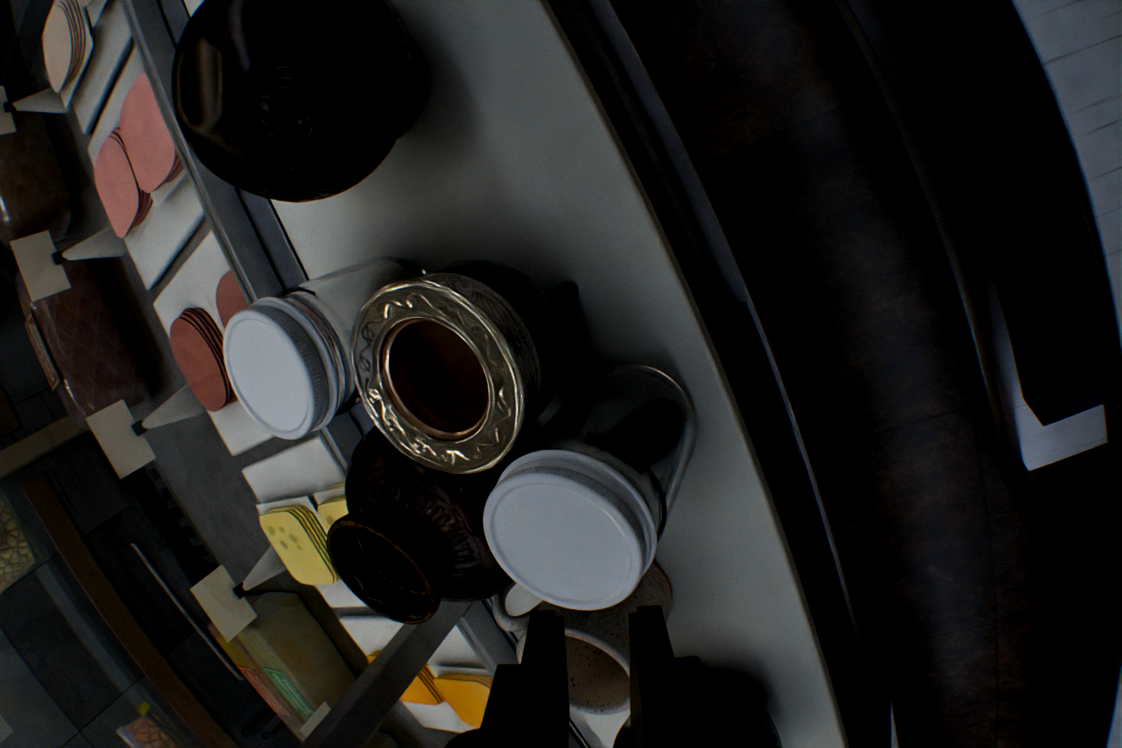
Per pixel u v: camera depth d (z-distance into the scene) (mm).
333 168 245
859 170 841
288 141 219
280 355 255
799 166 884
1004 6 213
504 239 321
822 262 933
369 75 222
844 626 889
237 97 200
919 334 900
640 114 779
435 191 327
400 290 236
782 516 359
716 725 77
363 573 312
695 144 947
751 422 350
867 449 1026
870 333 941
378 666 365
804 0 761
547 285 322
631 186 278
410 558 267
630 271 297
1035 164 530
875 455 1023
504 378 232
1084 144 209
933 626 1098
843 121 820
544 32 261
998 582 986
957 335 867
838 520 1111
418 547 279
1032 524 635
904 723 1238
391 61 230
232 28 189
